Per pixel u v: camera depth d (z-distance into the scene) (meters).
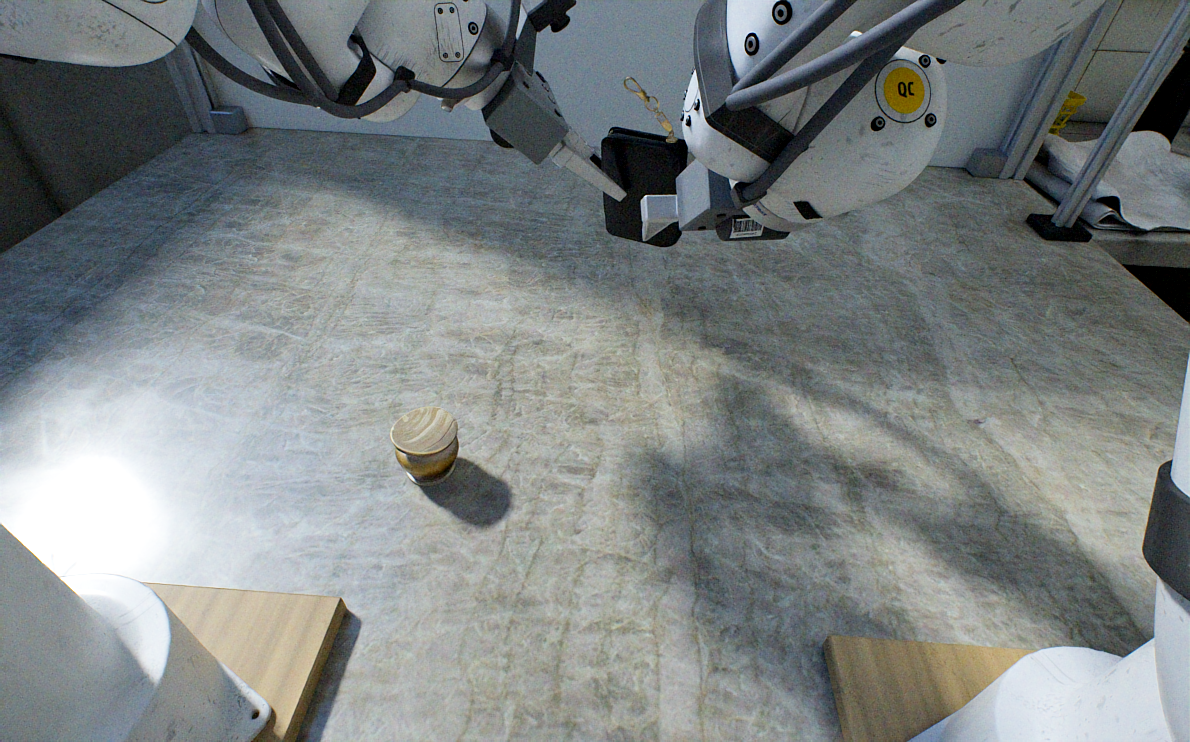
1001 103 0.952
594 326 0.648
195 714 0.306
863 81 0.231
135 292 0.667
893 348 0.637
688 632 0.398
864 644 0.380
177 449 0.500
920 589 0.427
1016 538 0.462
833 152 0.279
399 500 0.469
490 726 0.351
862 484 0.497
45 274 0.688
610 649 0.387
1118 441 0.544
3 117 1.506
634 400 0.563
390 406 0.547
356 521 0.453
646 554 0.441
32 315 0.630
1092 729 0.248
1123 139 0.758
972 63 0.241
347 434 0.519
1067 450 0.534
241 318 0.638
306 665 0.359
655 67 0.948
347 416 0.535
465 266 0.731
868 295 0.713
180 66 0.963
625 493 0.482
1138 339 0.664
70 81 1.446
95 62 0.230
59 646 0.249
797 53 0.227
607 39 0.926
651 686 0.371
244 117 1.035
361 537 0.443
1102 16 0.834
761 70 0.235
